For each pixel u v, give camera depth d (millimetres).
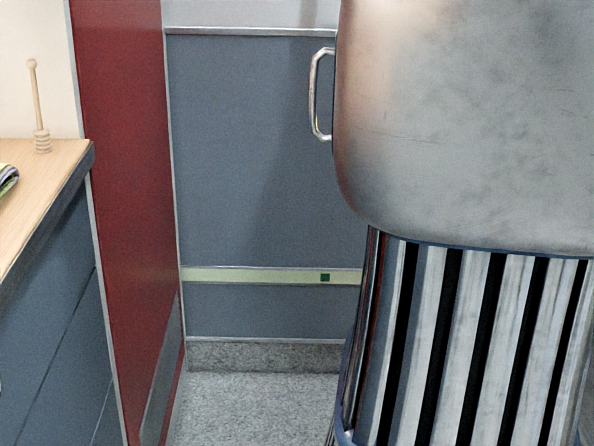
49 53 806
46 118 845
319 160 1514
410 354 771
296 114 1463
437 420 803
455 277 741
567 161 592
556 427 793
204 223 1591
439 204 633
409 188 631
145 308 1260
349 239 1610
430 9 551
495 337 741
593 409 1533
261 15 1364
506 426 820
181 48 1395
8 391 647
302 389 1752
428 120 596
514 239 648
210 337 1746
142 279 1231
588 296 715
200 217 1583
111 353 1033
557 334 732
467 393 807
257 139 1491
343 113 644
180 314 1665
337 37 652
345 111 640
